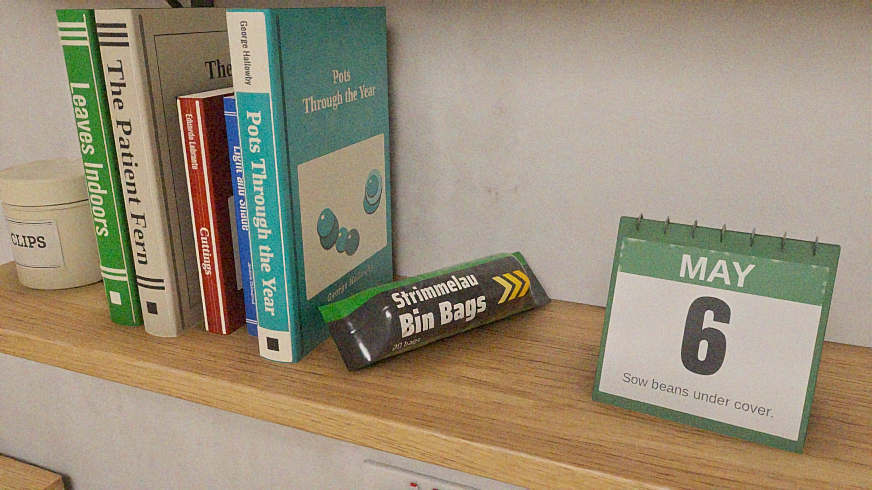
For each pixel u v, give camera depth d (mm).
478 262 529
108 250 525
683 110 507
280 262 462
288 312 474
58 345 520
